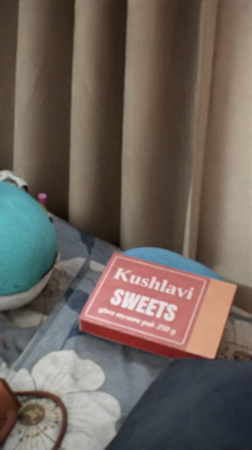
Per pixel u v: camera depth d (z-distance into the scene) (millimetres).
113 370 844
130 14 983
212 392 613
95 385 819
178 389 660
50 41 1156
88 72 1094
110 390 812
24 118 1237
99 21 1047
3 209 936
